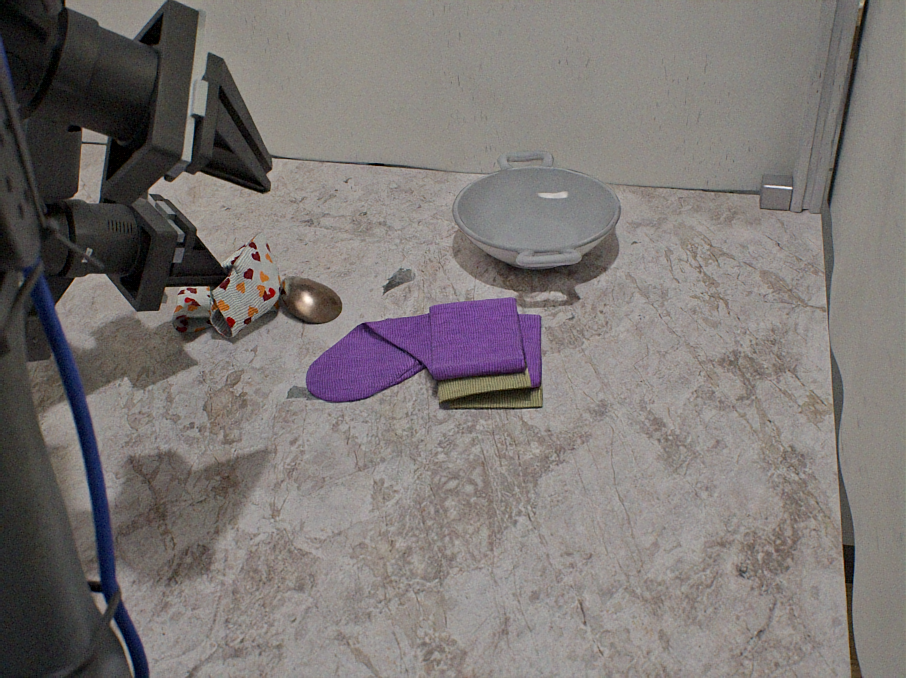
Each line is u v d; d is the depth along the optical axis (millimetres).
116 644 453
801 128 1068
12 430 367
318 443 850
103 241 839
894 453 620
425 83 1144
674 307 976
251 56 1177
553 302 989
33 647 401
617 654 682
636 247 1058
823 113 1037
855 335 844
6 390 359
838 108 1024
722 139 1107
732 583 723
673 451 827
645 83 1087
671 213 1106
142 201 638
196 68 617
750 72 1061
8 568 384
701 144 1113
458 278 1027
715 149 1114
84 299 1024
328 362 923
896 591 600
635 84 1090
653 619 702
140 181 616
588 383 895
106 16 1184
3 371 355
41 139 777
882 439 679
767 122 1090
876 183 803
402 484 810
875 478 685
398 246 1077
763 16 1027
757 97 1076
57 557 395
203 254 932
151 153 588
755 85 1068
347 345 941
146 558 761
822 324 947
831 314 934
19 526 378
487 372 878
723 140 1107
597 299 991
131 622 455
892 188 718
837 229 1029
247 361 937
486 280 1022
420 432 855
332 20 1126
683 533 760
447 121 1162
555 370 911
